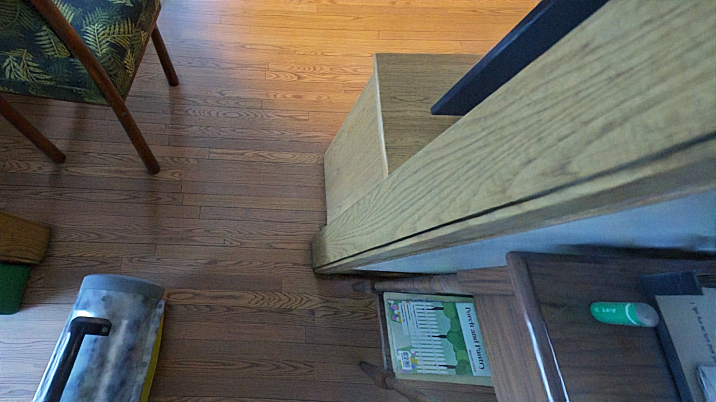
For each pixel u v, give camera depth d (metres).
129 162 1.300
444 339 0.929
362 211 0.689
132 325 0.820
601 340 0.411
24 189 1.246
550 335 0.410
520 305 0.435
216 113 1.396
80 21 0.882
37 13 0.632
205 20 1.577
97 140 1.330
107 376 0.753
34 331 1.078
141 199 1.246
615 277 0.438
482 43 1.570
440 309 0.957
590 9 0.459
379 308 0.960
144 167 1.294
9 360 1.049
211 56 1.504
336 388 1.044
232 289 1.137
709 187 0.222
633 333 0.415
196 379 1.040
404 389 0.778
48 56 0.746
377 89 0.783
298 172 1.309
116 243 1.183
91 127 1.350
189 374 1.044
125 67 0.908
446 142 0.415
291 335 1.092
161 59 1.280
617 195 0.255
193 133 1.357
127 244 1.183
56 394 0.646
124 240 1.188
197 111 1.397
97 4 0.905
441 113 0.697
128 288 0.832
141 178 1.277
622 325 0.418
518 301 0.439
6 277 1.038
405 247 0.531
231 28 1.566
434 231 0.440
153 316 0.890
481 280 0.530
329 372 1.059
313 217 1.242
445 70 0.803
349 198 0.978
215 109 1.404
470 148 0.372
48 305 1.106
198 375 1.044
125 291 0.826
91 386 0.733
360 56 1.529
